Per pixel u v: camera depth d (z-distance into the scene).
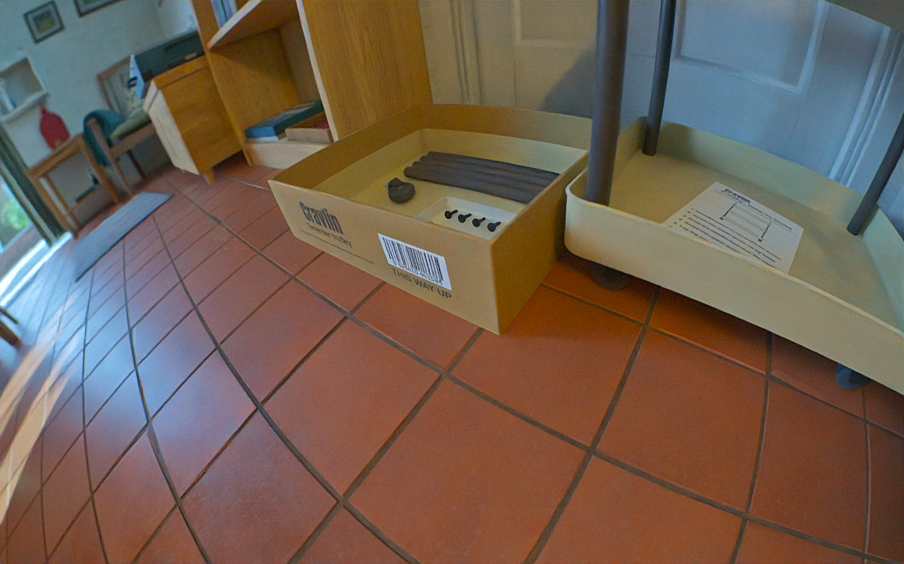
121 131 0.999
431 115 0.642
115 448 0.233
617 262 0.279
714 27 0.355
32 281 0.764
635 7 0.398
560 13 0.472
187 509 0.205
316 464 0.253
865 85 0.251
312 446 0.265
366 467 0.255
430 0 0.506
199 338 0.364
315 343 0.350
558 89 0.594
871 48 0.211
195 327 0.380
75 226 1.142
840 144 0.342
